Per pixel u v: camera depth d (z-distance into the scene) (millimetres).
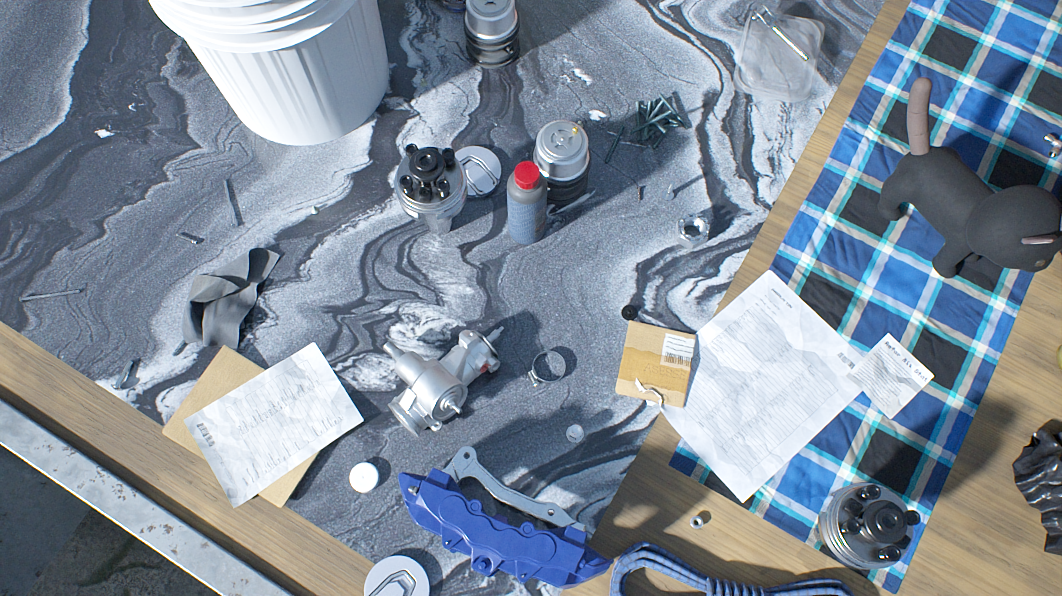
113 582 1590
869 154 1292
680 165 1290
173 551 1095
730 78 1341
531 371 1169
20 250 1255
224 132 1319
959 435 1144
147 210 1275
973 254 1213
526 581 1054
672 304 1213
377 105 1328
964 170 1128
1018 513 1109
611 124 1316
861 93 1329
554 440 1149
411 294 1224
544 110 1326
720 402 1163
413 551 1102
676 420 1155
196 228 1264
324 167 1296
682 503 1119
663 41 1367
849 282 1221
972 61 1346
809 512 1112
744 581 1085
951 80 1335
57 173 1298
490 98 1334
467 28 1295
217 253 1249
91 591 1585
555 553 967
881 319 1201
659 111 1322
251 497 1118
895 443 1142
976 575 1084
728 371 1178
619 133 1303
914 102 1103
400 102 1334
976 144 1295
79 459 1137
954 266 1203
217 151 1308
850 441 1143
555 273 1232
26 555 1254
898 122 1310
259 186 1286
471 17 1262
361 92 1255
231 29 1017
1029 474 1106
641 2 1393
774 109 1321
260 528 1115
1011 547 1095
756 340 1193
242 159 1303
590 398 1168
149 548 1610
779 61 1351
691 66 1350
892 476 1127
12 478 1209
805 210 1261
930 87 1082
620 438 1149
